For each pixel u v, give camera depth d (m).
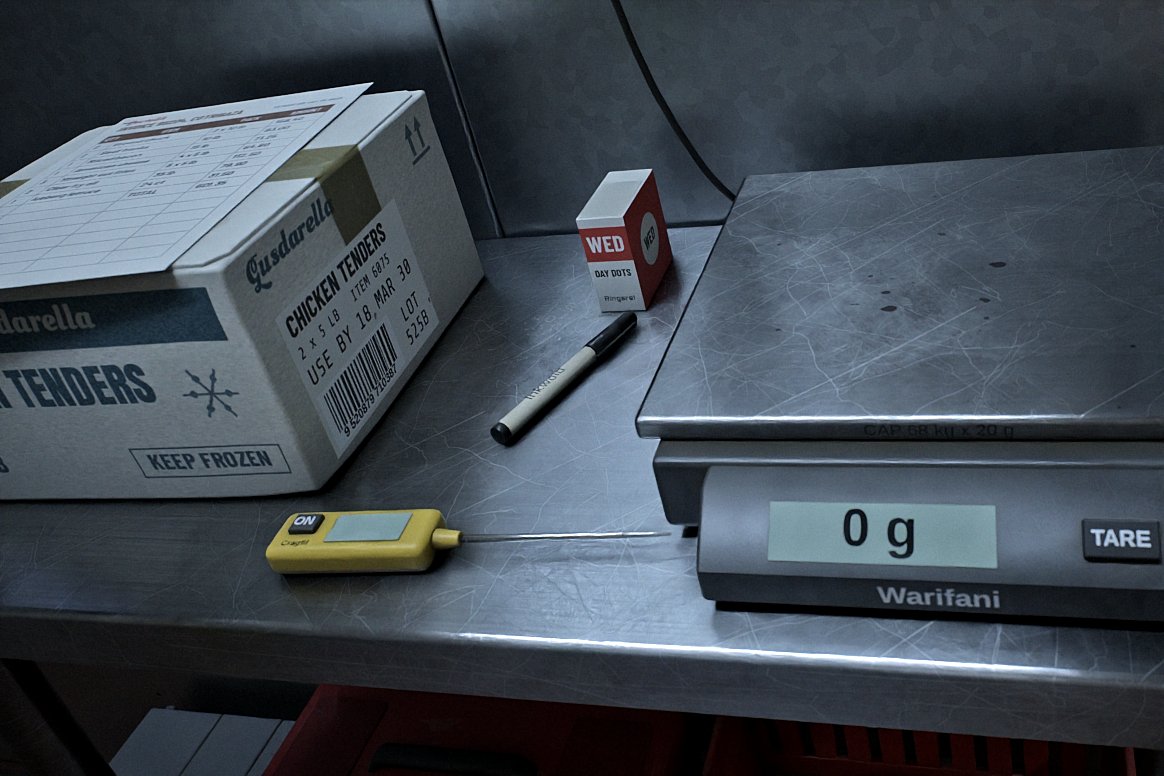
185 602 0.573
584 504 0.582
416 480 0.629
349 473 0.648
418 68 0.844
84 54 0.911
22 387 0.630
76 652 0.600
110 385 0.614
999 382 0.498
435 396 0.705
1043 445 0.476
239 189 0.643
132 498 0.665
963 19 0.726
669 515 0.535
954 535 0.458
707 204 0.848
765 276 0.626
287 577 0.575
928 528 0.462
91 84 0.927
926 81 0.755
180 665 0.581
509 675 0.517
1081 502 0.448
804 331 0.567
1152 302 0.531
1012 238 0.610
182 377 0.600
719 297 0.615
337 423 0.640
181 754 1.313
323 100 0.777
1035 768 0.999
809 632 0.476
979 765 1.070
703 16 0.767
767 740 1.070
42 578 0.615
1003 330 0.534
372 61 0.850
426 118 0.769
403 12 0.821
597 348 0.698
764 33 0.764
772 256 0.645
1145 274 0.553
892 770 1.050
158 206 0.644
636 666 0.491
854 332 0.557
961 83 0.750
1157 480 0.447
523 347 0.739
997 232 0.619
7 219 0.676
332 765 0.994
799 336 0.564
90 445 0.646
